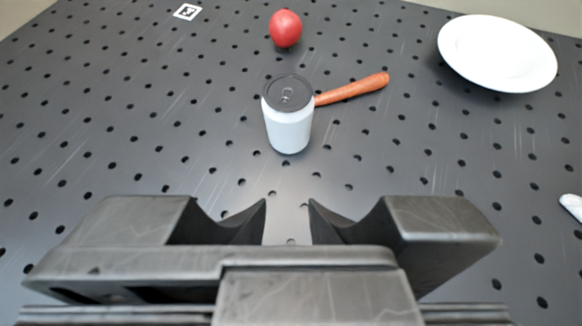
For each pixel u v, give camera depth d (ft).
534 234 0.904
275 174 1.028
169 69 1.324
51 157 1.078
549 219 0.929
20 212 0.964
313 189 0.995
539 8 1.355
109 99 1.261
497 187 0.991
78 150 1.093
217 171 1.038
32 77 1.308
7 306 0.815
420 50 1.373
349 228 0.214
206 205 0.969
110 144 1.106
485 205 0.957
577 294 0.813
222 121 1.159
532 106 1.181
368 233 0.168
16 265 0.874
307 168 1.039
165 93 1.245
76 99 1.233
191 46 1.410
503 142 1.089
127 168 1.049
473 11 1.492
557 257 0.867
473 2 1.451
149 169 1.045
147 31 1.477
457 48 1.269
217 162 1.058
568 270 0.847
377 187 0.996
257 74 1.300
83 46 1.420
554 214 0.937
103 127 1.150
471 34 1.287
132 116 1.179
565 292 0.816
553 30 1.419
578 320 0.780
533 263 0.858
